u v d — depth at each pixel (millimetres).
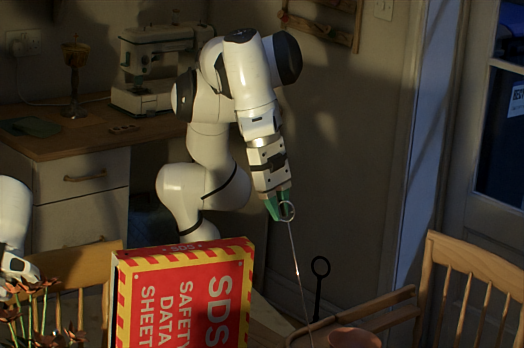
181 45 4024
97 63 4167
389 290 3984
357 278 4118
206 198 2768
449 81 3888
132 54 3883
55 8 3942
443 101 3893
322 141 4145
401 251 3947
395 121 3865
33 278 2062
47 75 4013
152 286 2187
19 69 3918
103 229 3723
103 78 4206
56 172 3513
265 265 4492
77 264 2457
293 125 4248
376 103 3918
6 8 3815
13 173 3556
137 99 3890
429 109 3841
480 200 3937
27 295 2389
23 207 2095
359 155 4016
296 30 4159
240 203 2795
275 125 2061
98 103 4024
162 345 2240
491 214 3910
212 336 2296
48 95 4039
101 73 4193
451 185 4022
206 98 2496
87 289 3741
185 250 2216
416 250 4020
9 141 3543
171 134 3825
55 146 3523
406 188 3873
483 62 3839
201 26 4088
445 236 2652
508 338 3938
